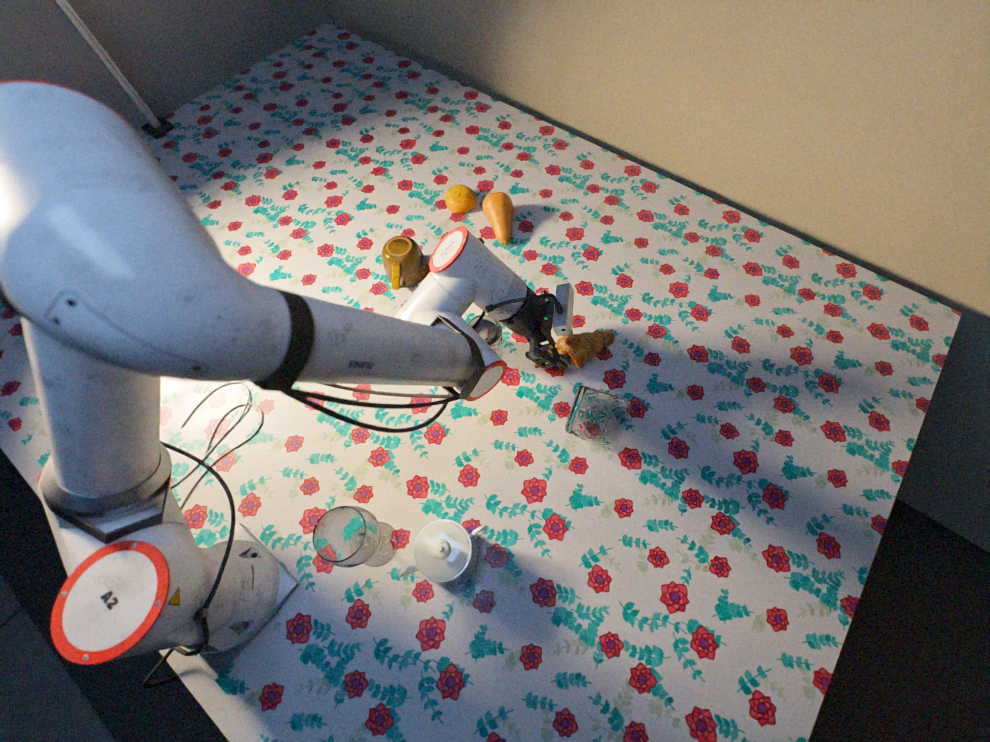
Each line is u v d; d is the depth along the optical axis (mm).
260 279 918
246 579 591
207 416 780
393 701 589
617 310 869
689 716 577
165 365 269
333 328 355
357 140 1118
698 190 1099
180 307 257
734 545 670
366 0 1320
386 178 1052
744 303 873
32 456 754
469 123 1142
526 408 778
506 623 628
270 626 630
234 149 1109
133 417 427
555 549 672
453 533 615
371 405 420
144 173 287
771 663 602
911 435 745
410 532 686
